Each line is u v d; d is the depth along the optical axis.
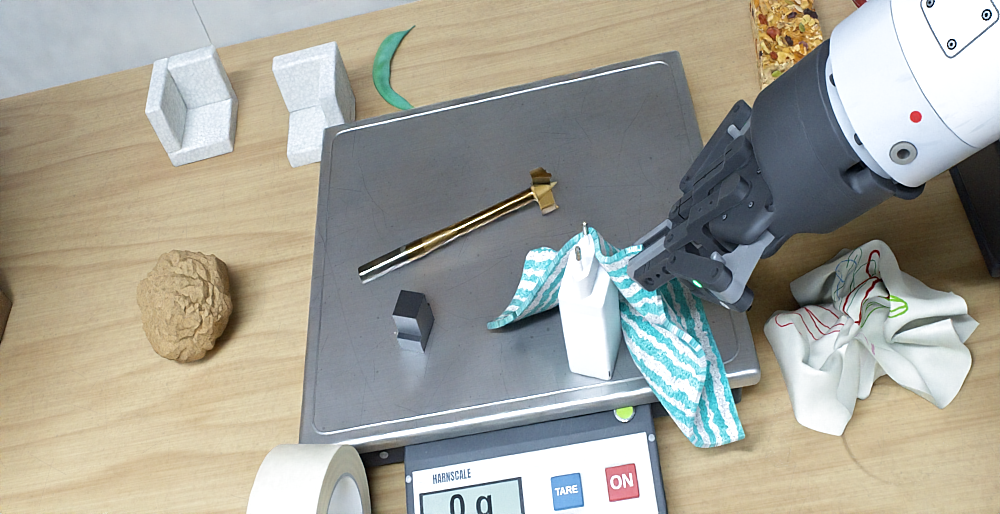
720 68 0.875
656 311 0.578
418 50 0.985
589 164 0.762
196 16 1.040
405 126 0.835
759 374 0.627
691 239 0.525
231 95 0.980
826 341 0.676
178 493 0.736
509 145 0.794
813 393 0.648
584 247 0.592
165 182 0.951
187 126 0.965
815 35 0.820
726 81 0.864
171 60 0.946
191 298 0.763
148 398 0.797
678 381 0.605
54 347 0.853
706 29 0.909
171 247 0.895
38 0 1.016
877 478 0.626
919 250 0.719
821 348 0.677
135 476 0.754
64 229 0.942
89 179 0.979
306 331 0.802
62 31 1.044
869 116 0.415
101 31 1.047
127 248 0.907
